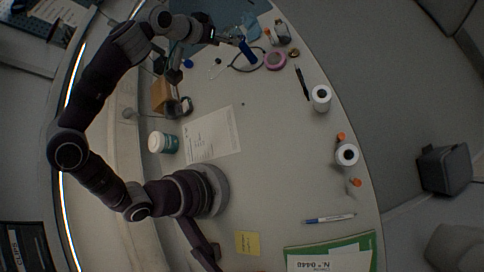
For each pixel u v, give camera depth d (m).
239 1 0.566
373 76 0.952
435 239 0.248
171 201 0.327
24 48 0.149
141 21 0.147
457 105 0.582
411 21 0.769
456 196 0.383
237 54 0.519
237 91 0.507
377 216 0.302
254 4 0.529
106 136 0.437
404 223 0.573
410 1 0.739
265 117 0.458
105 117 0.450
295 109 0.426
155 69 0.652
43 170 0.121
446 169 0.436
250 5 0.538
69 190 0.272
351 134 0.359
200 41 0.244
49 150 0.099
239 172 0.470
